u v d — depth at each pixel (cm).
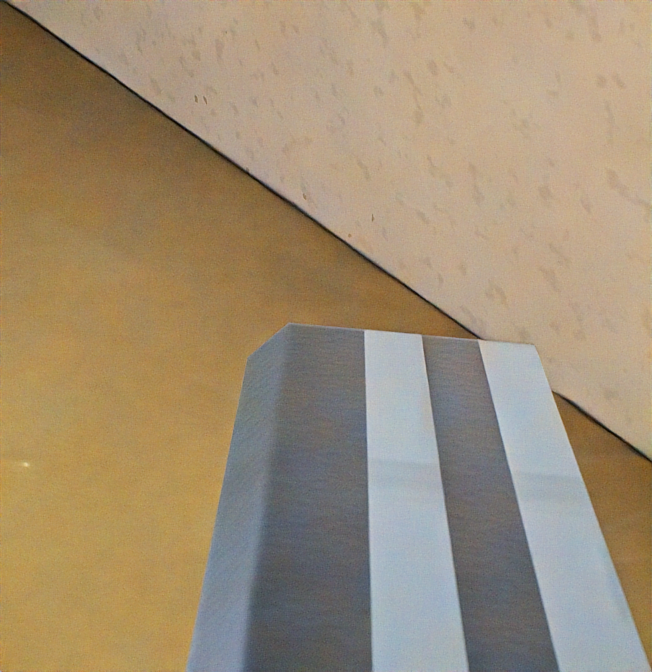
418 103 16.7
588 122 14.8
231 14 18.8
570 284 16.0
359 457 6.9
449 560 6.0
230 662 5.3
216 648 5.5
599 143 14.8
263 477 6.7
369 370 8.1
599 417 16.5
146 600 14.8
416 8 16.1
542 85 15.1
